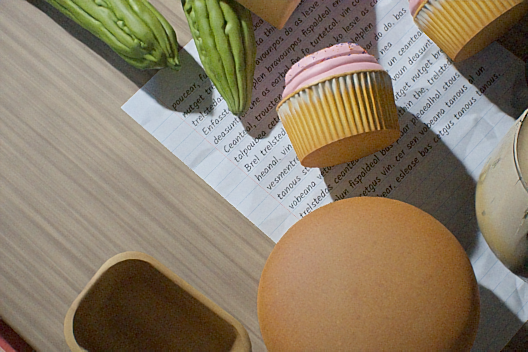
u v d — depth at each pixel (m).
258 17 0.659
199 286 0.599
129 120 0.637
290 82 0.599
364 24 0.654
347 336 0.538
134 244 0.609
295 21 0.657
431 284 0.545
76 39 0.658
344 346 0.537
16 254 0.610
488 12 0.593
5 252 0.611
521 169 0.522
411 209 0.571
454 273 0.551
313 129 0.577
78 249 0.609
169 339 0.578
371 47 0.648
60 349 0.589
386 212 0.567
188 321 0.577
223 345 0.572
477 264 0.596
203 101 0.639
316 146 0.576
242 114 0.625
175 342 0.578
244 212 0.613
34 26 0.663
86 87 0.646
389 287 0.543
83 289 0.552
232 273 0.601
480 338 0.582
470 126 0.627
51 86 0.647
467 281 0.552
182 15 0.662
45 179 0.626
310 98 0.575
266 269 0.568
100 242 0.610
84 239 0.611
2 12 0.667
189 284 0.558
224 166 0.624
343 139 0.572
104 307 0.574
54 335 0.592
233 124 0.633
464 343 0.542
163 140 0.631
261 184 0.619
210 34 0.623
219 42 0.620
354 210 0.570
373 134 0.579
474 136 0.624
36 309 0.598
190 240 0.609
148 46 0.620
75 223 0.615
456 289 0.547
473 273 0.558
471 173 0.616
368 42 0.649
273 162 0.623
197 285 0.599
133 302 0.580
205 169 0.624
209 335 0.576
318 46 0.650
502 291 0.590
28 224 0.616
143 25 0.620
